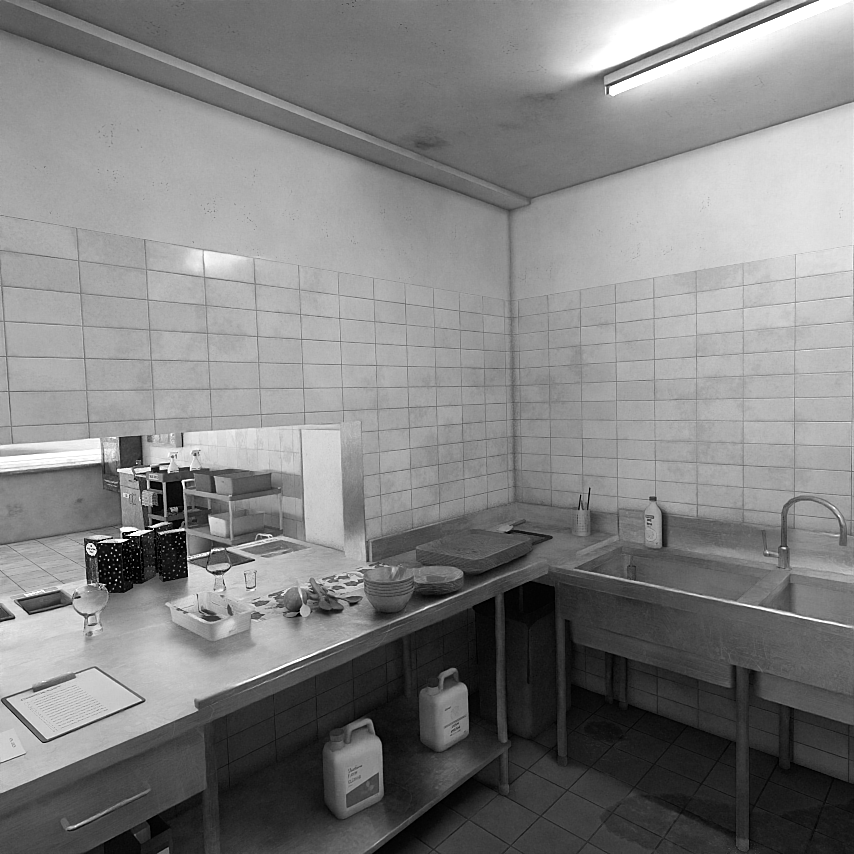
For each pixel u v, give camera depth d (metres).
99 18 1.660
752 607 1.993
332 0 1.613
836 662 1.838
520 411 3.441
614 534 3.043
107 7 1.615
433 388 2.968
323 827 1.951
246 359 2.214
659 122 2.406
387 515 2.752
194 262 2.063
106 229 1.856
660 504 2.900
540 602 3.171
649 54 1.917
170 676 1.601
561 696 2.568
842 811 2.263
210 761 1.476
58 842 1.219
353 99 2.150
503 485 3.415
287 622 1.966
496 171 2.883
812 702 1.924
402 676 2.841
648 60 1.931
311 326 2.425
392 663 2.791
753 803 2.321
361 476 2.642
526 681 2.770
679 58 1.889
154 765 1.359
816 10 1.625
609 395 3.051
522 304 3.387
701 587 2.658
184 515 5.267
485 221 3.253
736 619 2.030
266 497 5.460
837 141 2.322
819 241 2.383
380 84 2.052
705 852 2.083
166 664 1.675
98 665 1.682
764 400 2.555
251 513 5.332
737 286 2.602
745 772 2.064
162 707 1.438
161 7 1.621
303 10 1.651
